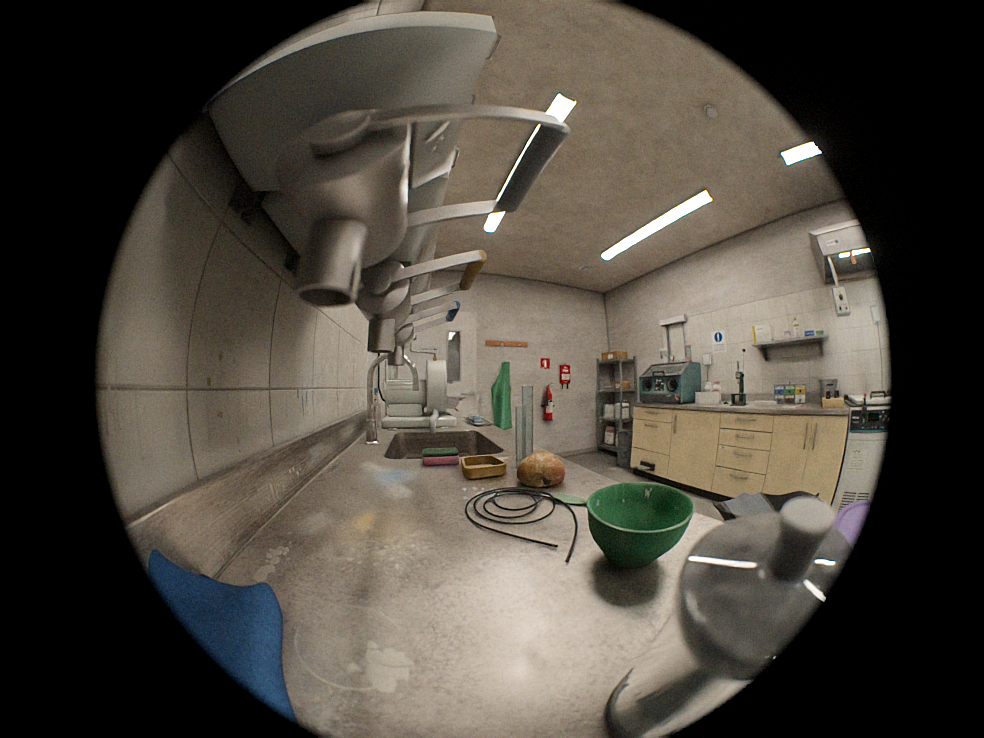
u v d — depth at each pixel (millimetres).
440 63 59
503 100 760
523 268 3156
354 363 894
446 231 2235
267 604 69
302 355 436
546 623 134
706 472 1558
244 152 68
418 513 347
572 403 3636
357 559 207
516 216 2011
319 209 80
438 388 1212
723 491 1337
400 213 127
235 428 202
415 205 245
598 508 260
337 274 95
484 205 185
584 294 3791
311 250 88
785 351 1139
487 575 208
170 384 85
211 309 146
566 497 391
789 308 1025
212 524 102
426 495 419
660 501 240
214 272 136
